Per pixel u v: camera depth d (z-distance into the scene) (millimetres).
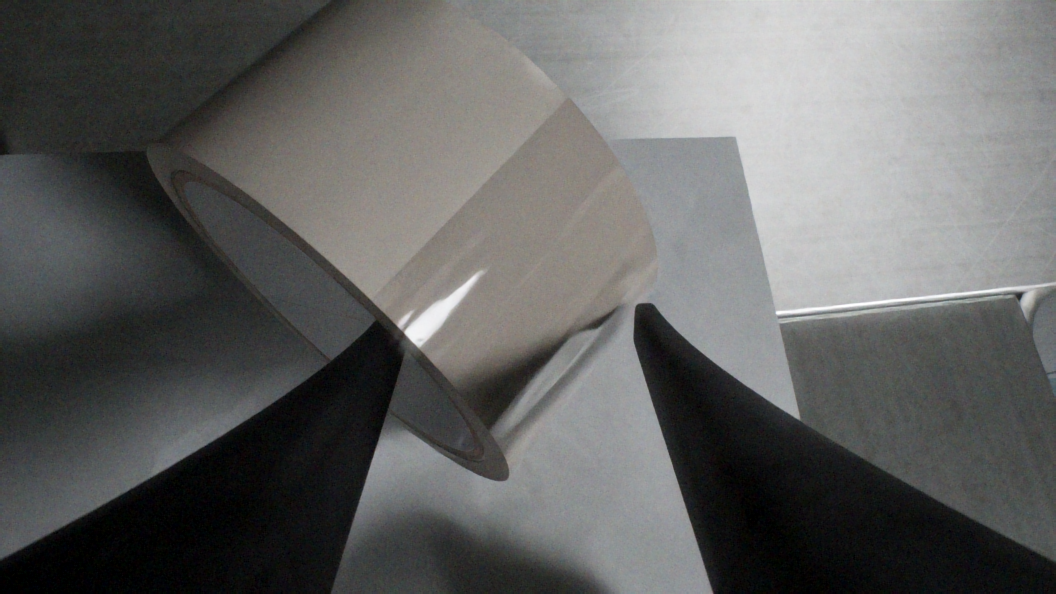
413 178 117
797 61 257
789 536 68
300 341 200
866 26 266
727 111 246
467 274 118
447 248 117
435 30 127
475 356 120
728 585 80
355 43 128
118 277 200
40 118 215
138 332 196
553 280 127
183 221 208
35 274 198
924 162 248
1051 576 61
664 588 189
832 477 78
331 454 88
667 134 240
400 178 116
